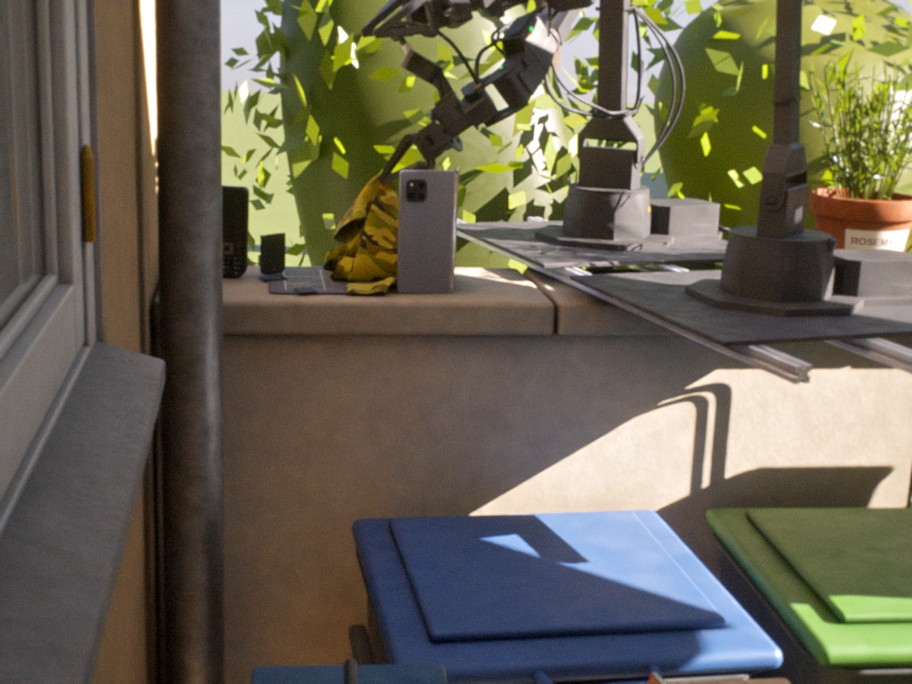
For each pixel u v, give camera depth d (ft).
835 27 10.140
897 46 9.109
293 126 9.923
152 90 5.559
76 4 3.446
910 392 6.055
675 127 10.381
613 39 6.475
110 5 3.929
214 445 5.140
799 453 6.044
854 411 6.035
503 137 9.678
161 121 4.832
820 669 4.734
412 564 5.053
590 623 4.611
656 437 5.920
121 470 2.878
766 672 5.275
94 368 3.528
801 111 9.757
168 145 4.829
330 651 5.931
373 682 3.359
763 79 9.887
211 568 5.241
